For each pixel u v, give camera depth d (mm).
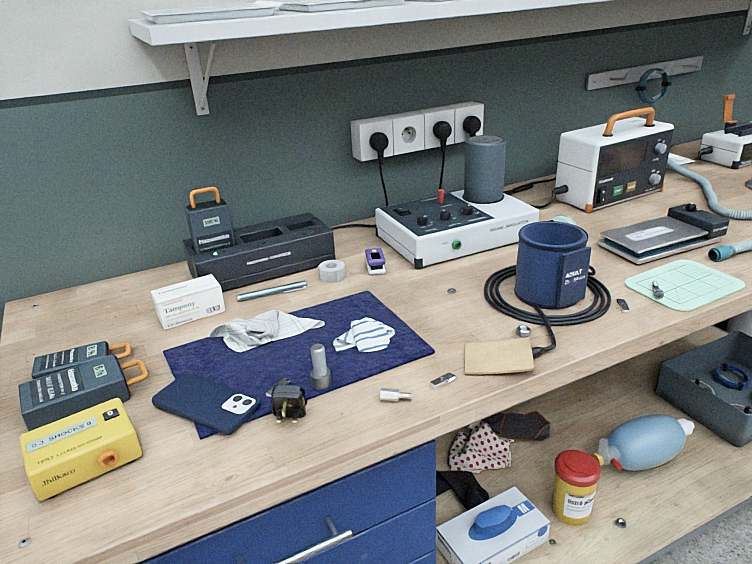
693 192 1476
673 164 1545
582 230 1015
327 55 1236
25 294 1156
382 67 1302
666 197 1456
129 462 742
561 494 1419
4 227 1093
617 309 1007
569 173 1411
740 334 1939
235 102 1189
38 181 1088
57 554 631
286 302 1087
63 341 1007
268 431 781
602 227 1316
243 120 1211
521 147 1572
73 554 630
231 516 697
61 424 741
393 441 773
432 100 1392
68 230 1144
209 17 909
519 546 1358
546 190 1547
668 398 1819
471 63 1400
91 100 1074
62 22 1009
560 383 890
